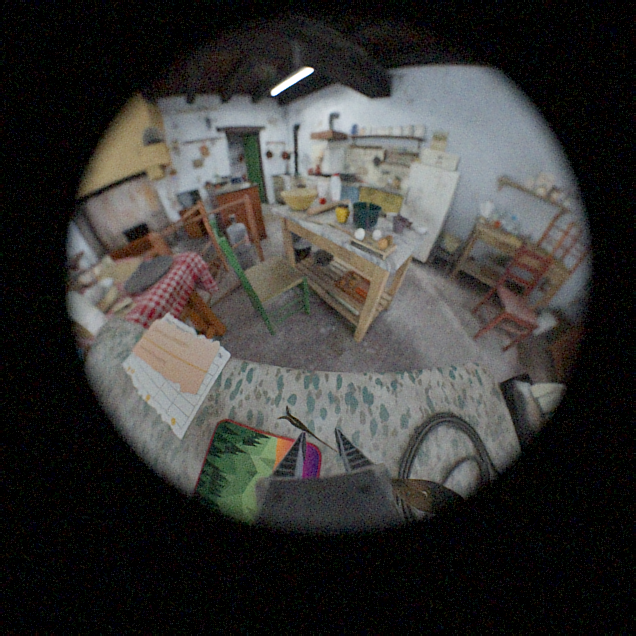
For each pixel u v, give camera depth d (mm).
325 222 916
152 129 924
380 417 200
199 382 217
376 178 2390
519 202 1087
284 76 1463
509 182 1017
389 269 602
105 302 360
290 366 998
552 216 834
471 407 186
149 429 124
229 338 1116
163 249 682
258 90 1952
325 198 1200
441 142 1434
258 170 3525
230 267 1843
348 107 1991
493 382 211
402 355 1063
